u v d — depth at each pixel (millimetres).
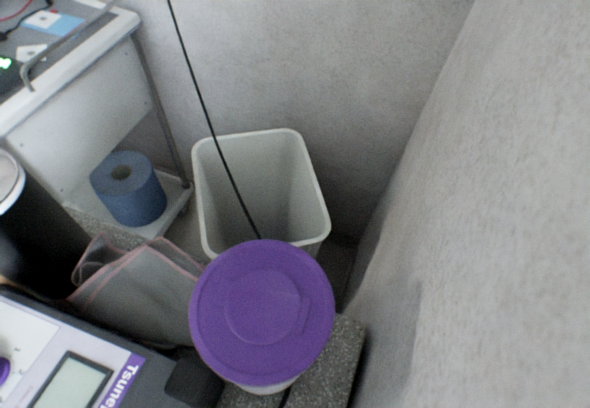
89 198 1282
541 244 151
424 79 739
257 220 1219
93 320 376
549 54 213
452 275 243
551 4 238
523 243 166
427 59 703
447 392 189
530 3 285
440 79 677
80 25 662
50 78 640
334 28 720
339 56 766
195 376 289
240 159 942
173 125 1194
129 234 468
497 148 244
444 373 201
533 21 263
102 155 862
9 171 296
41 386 286
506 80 277
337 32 724
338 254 1407
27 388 288
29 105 611
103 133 840
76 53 684
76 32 656
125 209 1134
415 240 397
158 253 418
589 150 141
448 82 566
